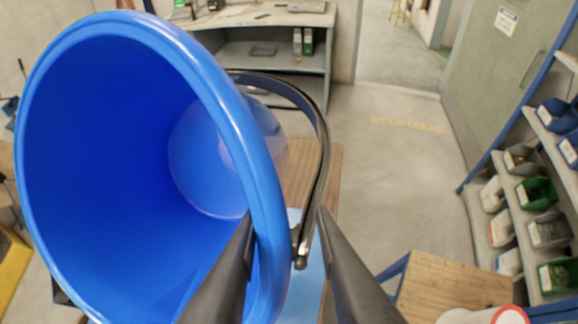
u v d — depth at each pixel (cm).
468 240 132.0
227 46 225.4
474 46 155.9
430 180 168.2
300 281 52.8
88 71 13.9
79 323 61.8
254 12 169.3
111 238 21.1
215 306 5.6
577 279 51.2
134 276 19.8
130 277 19.4
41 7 131.5
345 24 201.0
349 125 209.9
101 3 197.9
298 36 187.1
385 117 216.5
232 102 9.1
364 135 201.5
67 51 10.2
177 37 8.8
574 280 52.6
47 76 10.8
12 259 95.9
